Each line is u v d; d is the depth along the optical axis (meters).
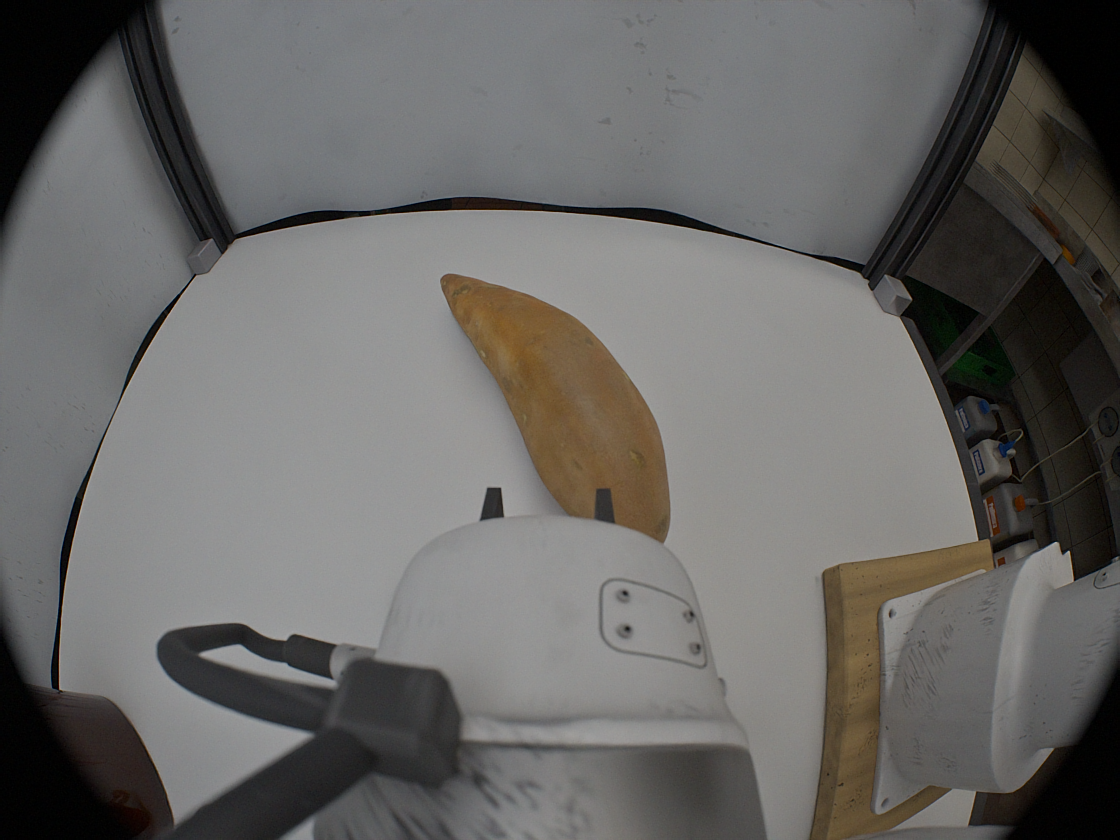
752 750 0.133
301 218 0.545
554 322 0.182
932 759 0.075
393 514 0.185
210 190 0.246
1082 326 0.525
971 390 0.968
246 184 0.272
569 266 0.281
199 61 0.128
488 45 0.198
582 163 0.287
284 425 0.204
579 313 0.256
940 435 0.229
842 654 0.142
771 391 0.235
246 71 0.166
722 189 0.295
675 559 0.088
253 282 0.271
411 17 0.167
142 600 0.133
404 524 0.183
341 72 0.192
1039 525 0.759
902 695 0.112
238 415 0.205
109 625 0.115
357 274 0.272
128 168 0.140
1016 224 0.390
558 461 0.162
